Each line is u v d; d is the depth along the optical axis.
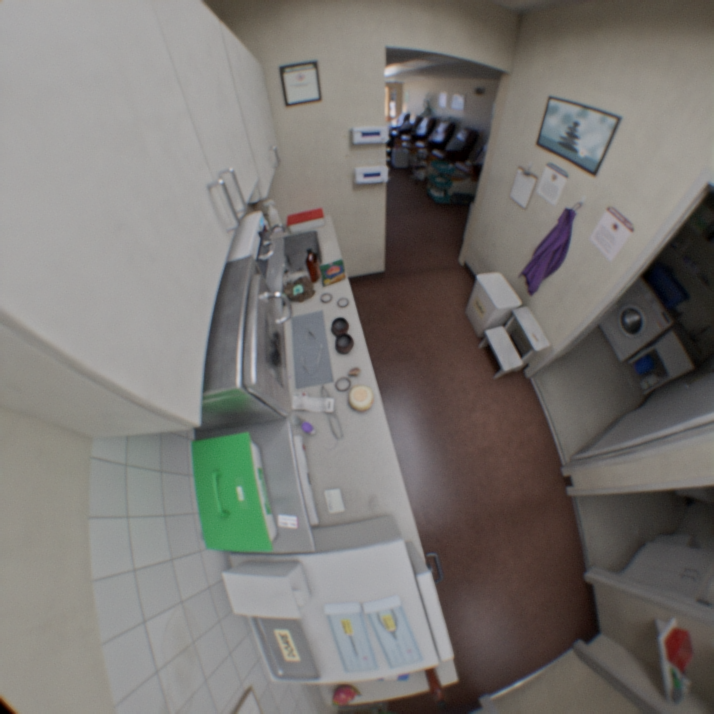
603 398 1.693
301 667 0.198
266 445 0.496
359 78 0.808
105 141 0.067
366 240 2.081
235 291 0.447
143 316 0.159
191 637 0.145
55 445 0.121
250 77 0.441
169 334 0.201
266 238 0.827
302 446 0.838
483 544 1.219
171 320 0.207
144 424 0.186
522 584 0.951
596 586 0.657
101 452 0.208
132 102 0.074
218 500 0.333
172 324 0.208
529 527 1.222
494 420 1.733
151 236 0.166
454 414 1.786
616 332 1.889
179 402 0.197
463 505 1.411
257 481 0.406
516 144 1.108
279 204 1.543
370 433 0.890
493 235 1.900
